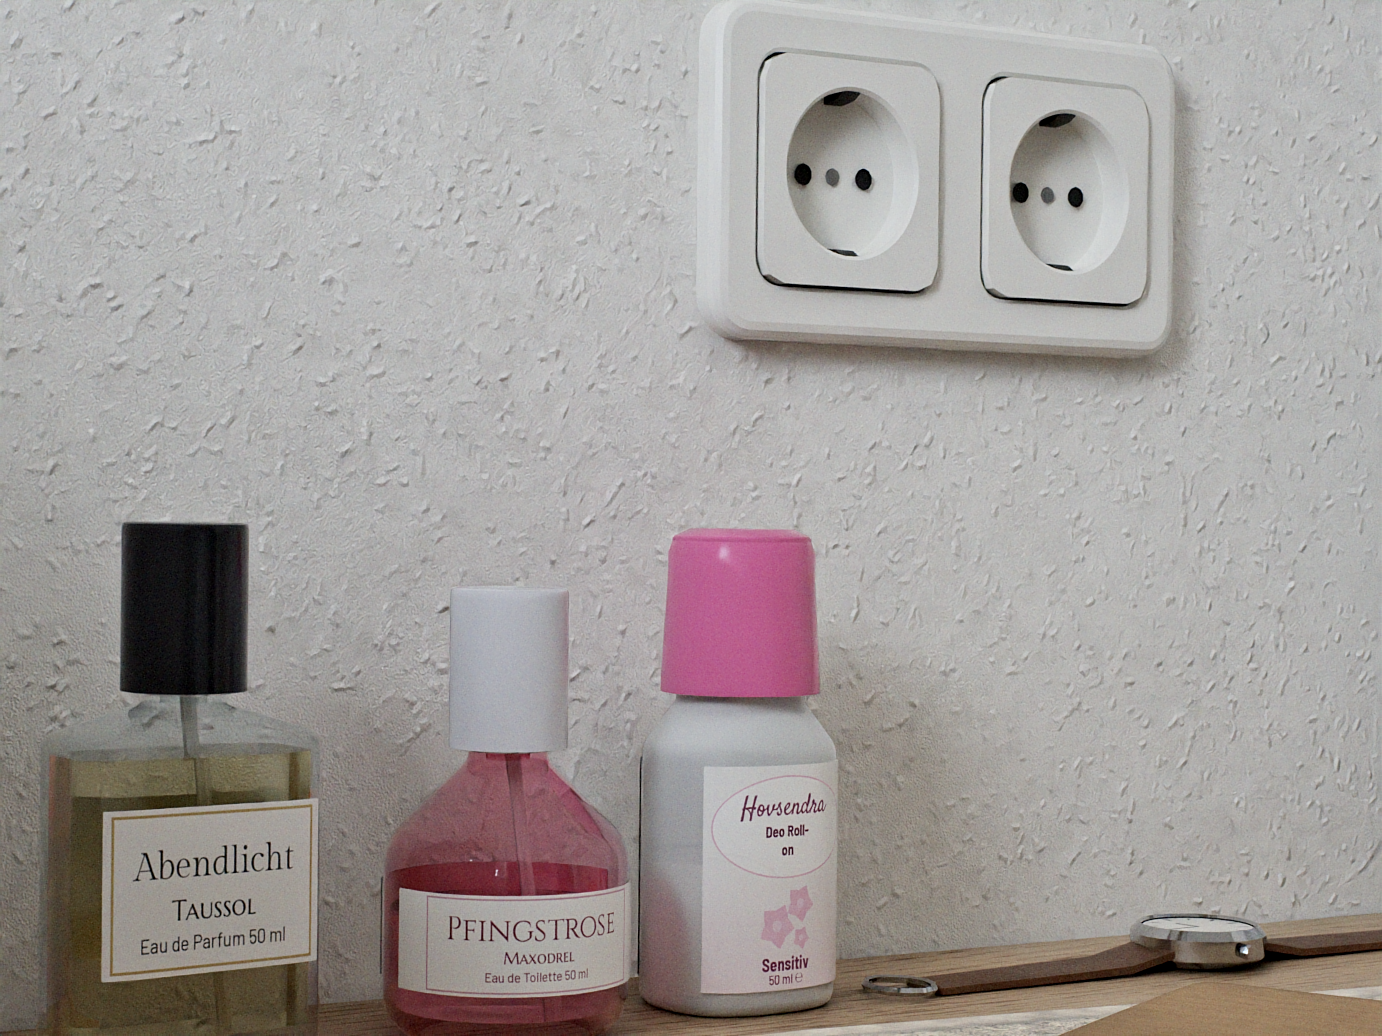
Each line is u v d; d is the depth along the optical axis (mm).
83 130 628
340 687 661
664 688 659
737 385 716
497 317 681
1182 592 792
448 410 675
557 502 690
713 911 643
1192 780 795
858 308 724
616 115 697
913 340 734
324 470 659
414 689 671
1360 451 826
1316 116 816
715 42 703
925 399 746
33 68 622
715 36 703
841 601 733
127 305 634
